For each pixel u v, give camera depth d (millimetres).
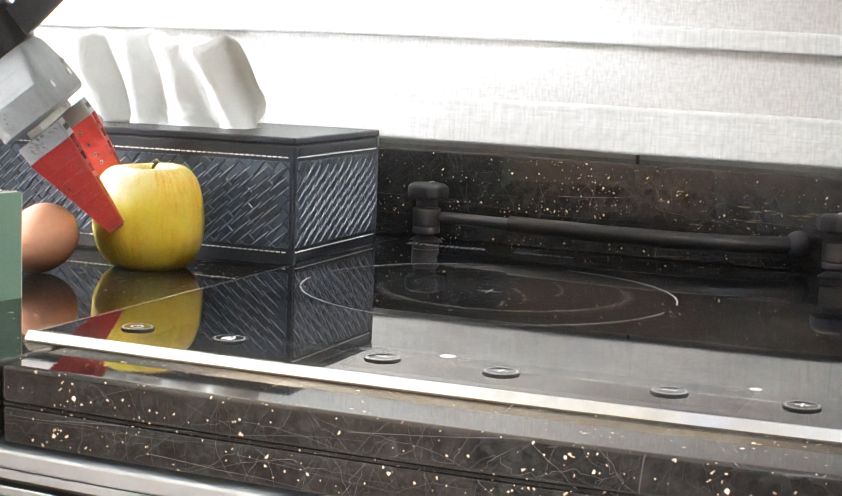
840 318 919
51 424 723
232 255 1081
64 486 725
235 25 1303
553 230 1168
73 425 718
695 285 1028
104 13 1350
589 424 661
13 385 727
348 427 664
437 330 834
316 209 1091
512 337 823
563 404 683
